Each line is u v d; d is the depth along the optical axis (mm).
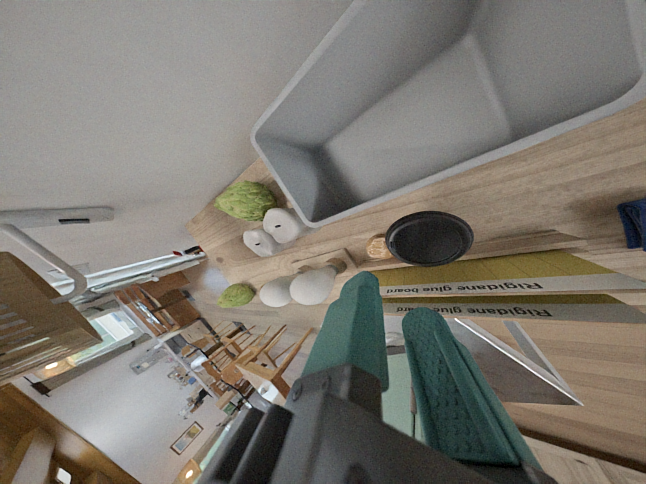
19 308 166
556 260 132
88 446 2939
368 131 195
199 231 509
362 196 233
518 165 157
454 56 143
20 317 166
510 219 177
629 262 153
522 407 1246
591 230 155
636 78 69
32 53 97
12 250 324
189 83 140
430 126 169
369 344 52
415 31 117
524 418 1282
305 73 120
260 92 170
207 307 3830
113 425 3203
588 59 80
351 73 133
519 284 120
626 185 136
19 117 124
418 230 128
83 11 89
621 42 69
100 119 145
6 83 105
